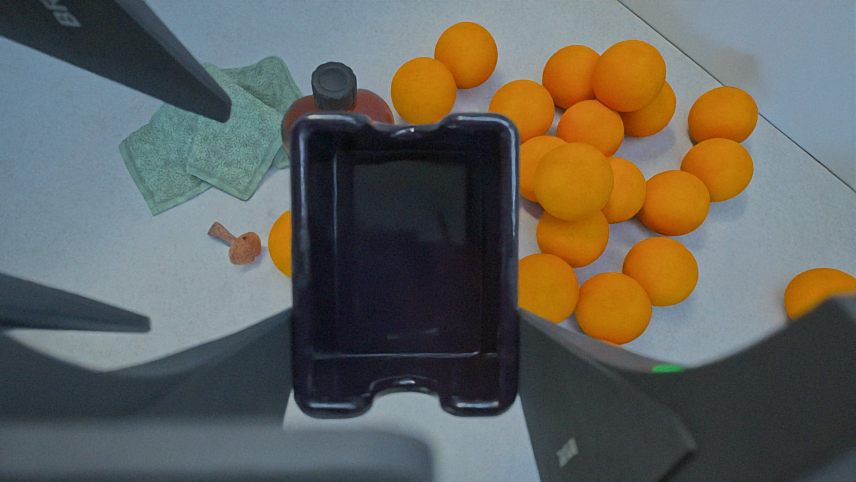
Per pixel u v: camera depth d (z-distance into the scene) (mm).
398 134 149
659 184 517
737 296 555
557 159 435
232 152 505
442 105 515
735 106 547
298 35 581
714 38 612
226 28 570
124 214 490
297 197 131
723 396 55
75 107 516
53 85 520
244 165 509
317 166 150
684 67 647
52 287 94
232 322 473
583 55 538
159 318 465
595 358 89
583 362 92
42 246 470
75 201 487
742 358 52
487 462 466
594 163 427
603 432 84
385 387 151
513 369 135
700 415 59
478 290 183
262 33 575
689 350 528
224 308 476
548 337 112
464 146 171
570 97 553
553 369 109
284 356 130
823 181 622
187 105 141
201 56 555
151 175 498
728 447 54
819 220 603
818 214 605
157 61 125
